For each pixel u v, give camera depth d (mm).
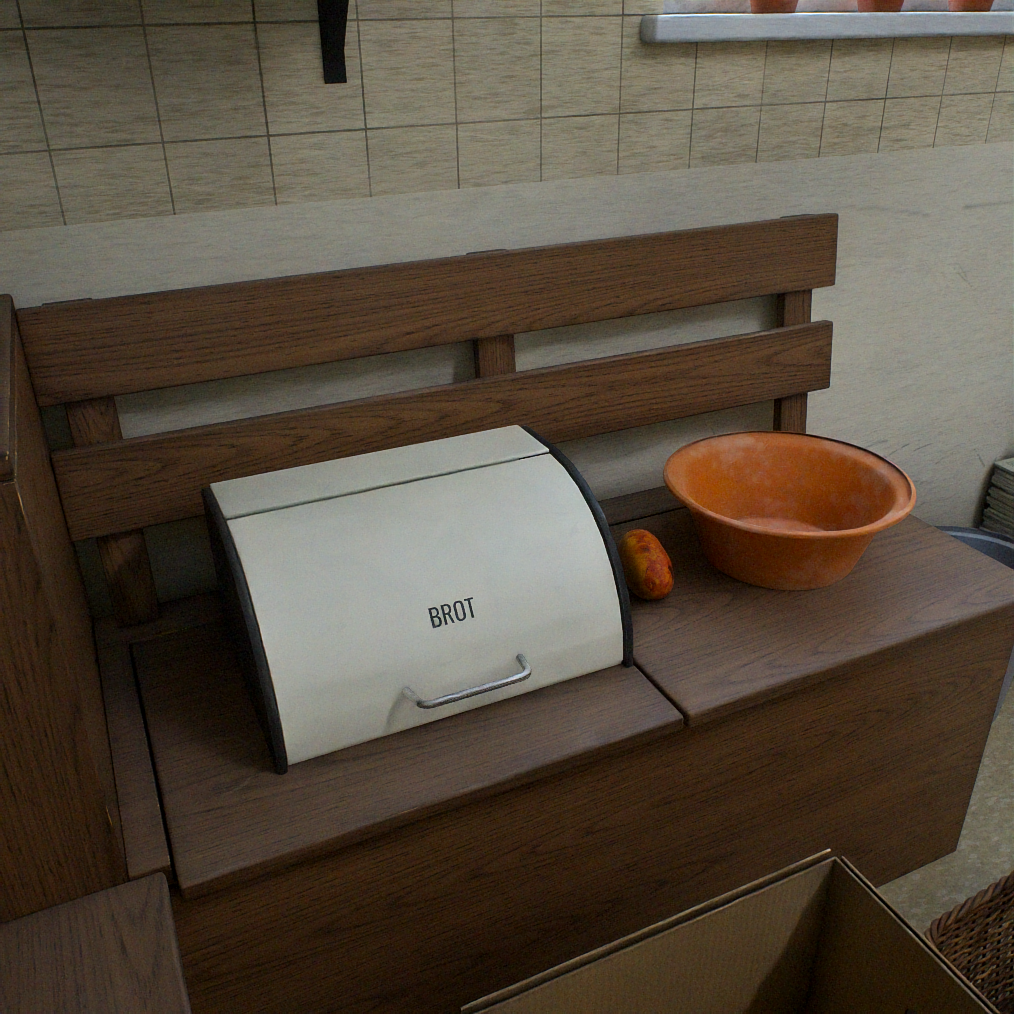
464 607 923
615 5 1105
